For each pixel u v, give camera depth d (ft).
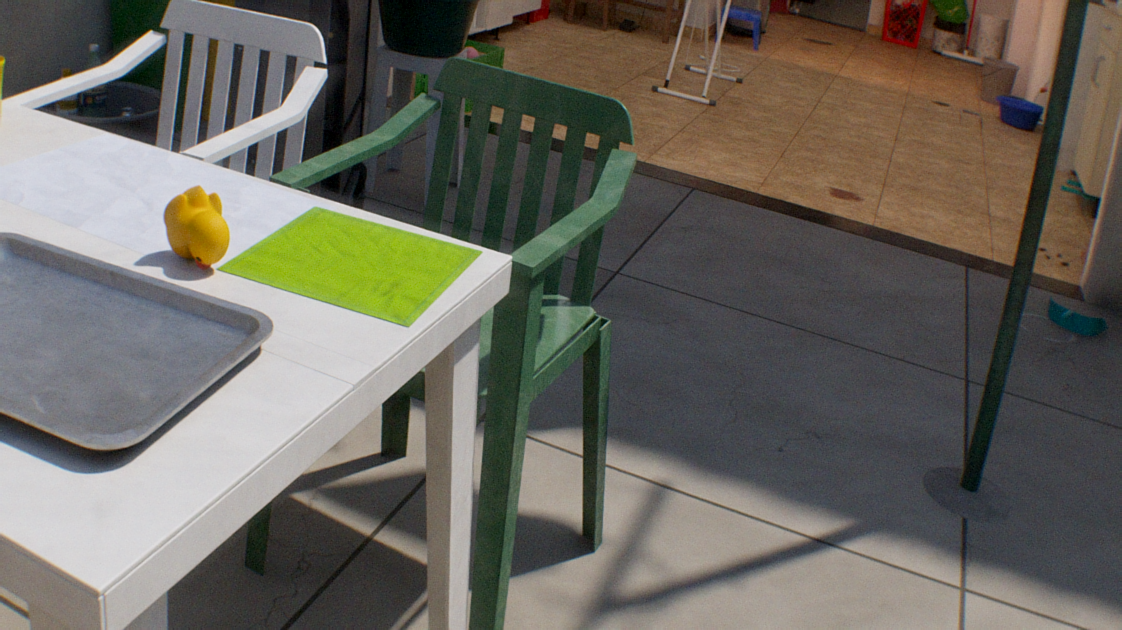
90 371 3.391
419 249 4.715
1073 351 11.651
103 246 4.303
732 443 8.872
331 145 10.408
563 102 6.815
